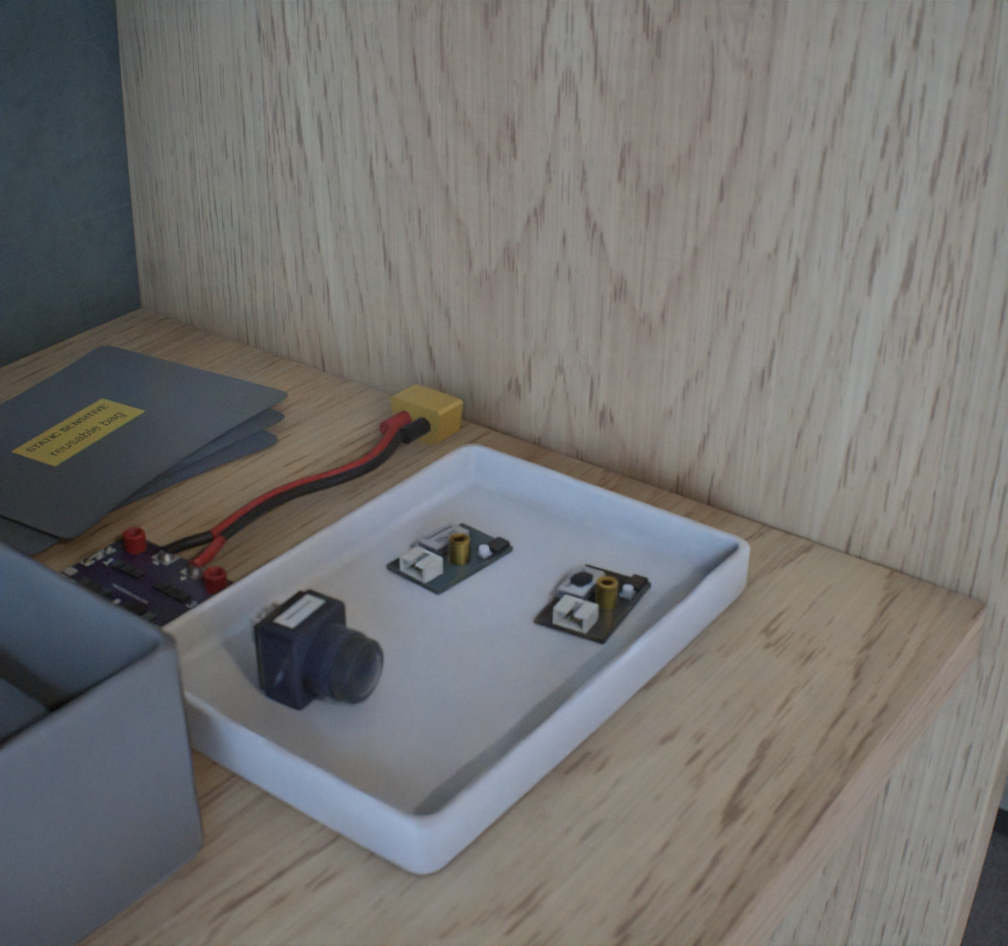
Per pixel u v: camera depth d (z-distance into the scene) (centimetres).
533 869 27.7
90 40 47.0
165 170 49.0
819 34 33.0
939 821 39.4
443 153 41.3
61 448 41.2
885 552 37.3
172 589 35.4
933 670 33.3
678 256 37.8
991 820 39.8
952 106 31.7
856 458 36.8
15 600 28.7
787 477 38.4
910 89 32.2
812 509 38.3
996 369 33.5
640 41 36.0
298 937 26.0
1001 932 164.1
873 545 37.5
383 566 36.5
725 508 40.0
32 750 23.2
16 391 46.3
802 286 35.9
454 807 27.3
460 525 38.0
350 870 27.6
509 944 26.0
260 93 44.9
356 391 46.3
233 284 49.0
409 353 45.2
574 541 37.6
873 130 33.1
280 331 48.5
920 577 37.0
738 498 39.6
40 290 48.6
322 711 31.4
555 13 37.2
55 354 48.9
